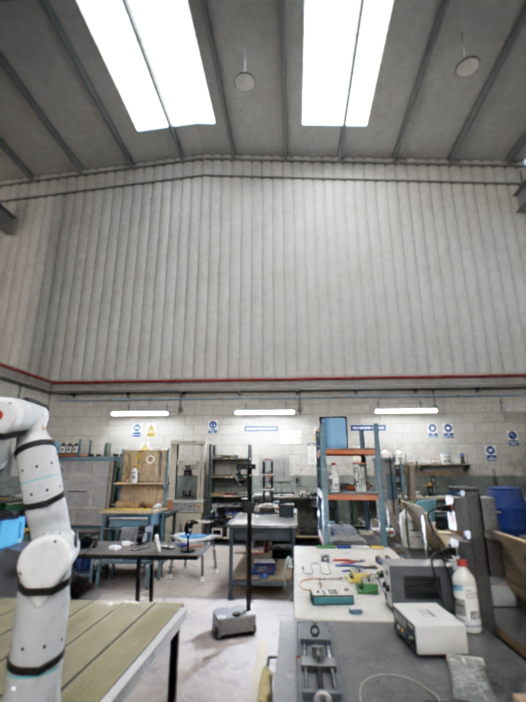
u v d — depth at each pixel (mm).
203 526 7640
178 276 9466
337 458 8071
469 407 8146
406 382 8370
